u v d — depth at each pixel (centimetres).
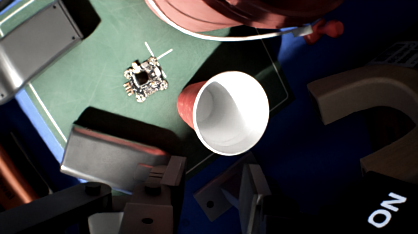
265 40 43.7
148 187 10.1
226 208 44.8
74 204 8.6
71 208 8.3
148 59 38.0
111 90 37.1
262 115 33.3
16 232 6.6
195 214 44.0
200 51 40.5
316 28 45.1
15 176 30.8
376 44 52.7
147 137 39.6
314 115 49.2
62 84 34.8
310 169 50.5
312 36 45.1
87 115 36.5
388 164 29.1
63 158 33.4
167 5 31.4
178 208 11.9
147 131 39.5
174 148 41.1
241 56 42.7
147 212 7.7
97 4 34.8
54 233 7.7
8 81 29.8
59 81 34.6
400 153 29.3
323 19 45.4
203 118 41.8
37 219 7.4
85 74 35.7
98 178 35.2
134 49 37.4
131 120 38.6
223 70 42.0
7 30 31.2
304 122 48.6
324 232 9.5
